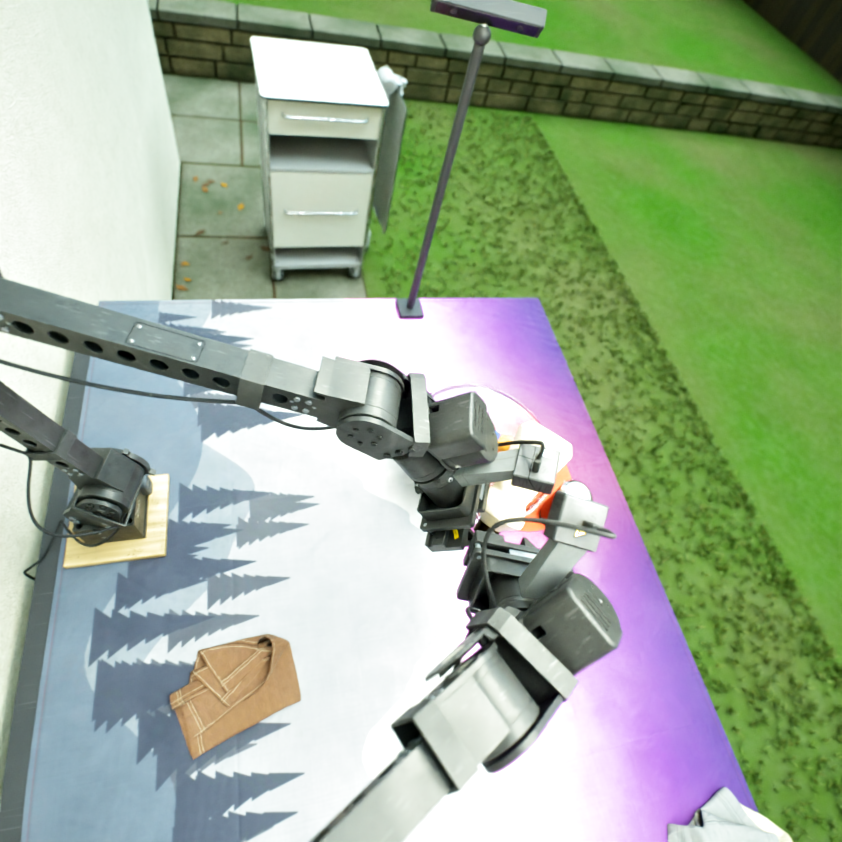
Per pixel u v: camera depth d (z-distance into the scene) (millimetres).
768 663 1883
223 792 696
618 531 1043
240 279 2379
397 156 2026
